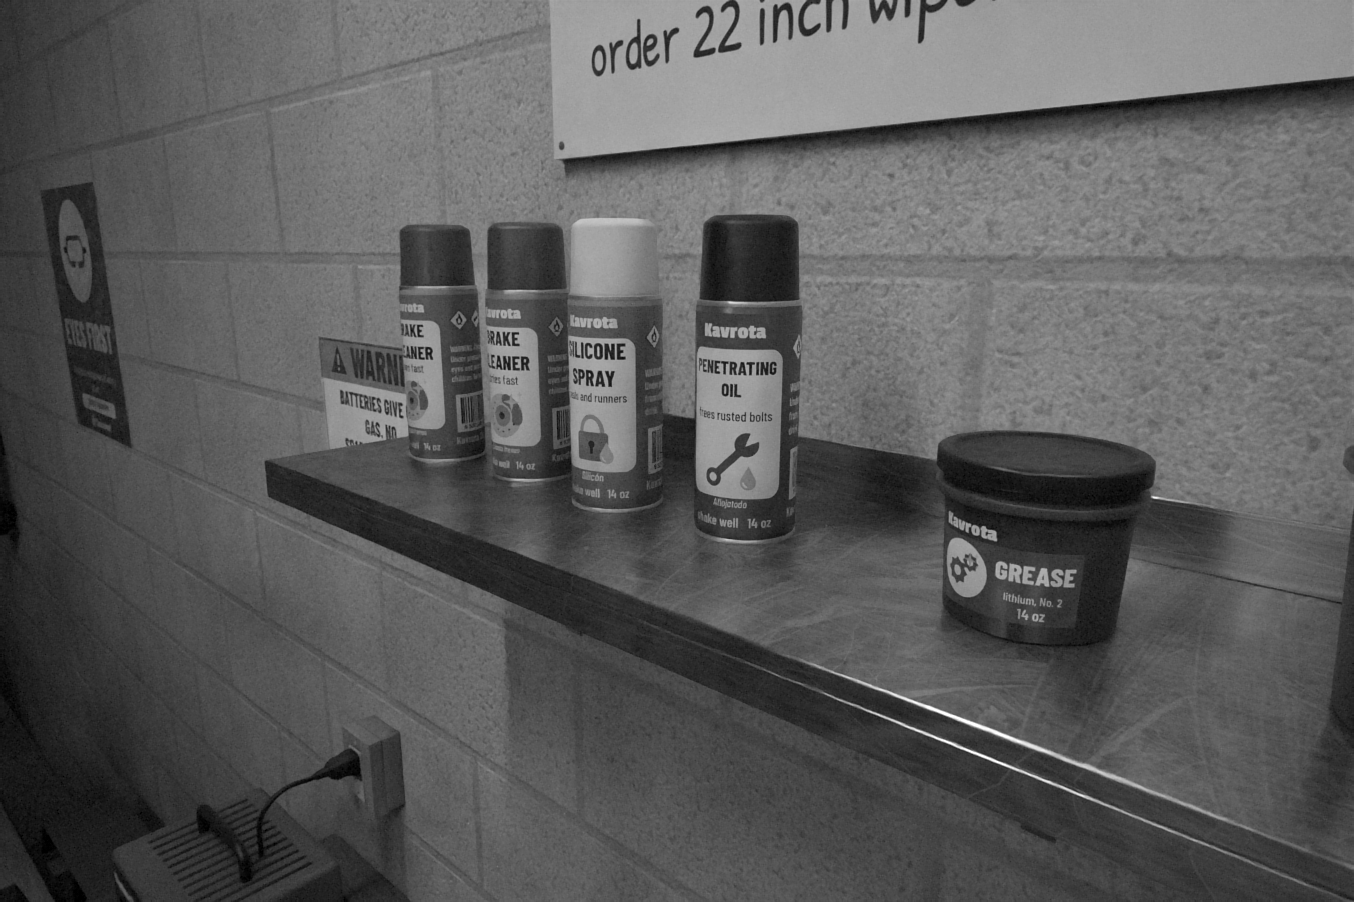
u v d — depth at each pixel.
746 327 0.516
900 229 0.595
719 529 0.550
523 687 1.003
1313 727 0.339
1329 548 0.457
